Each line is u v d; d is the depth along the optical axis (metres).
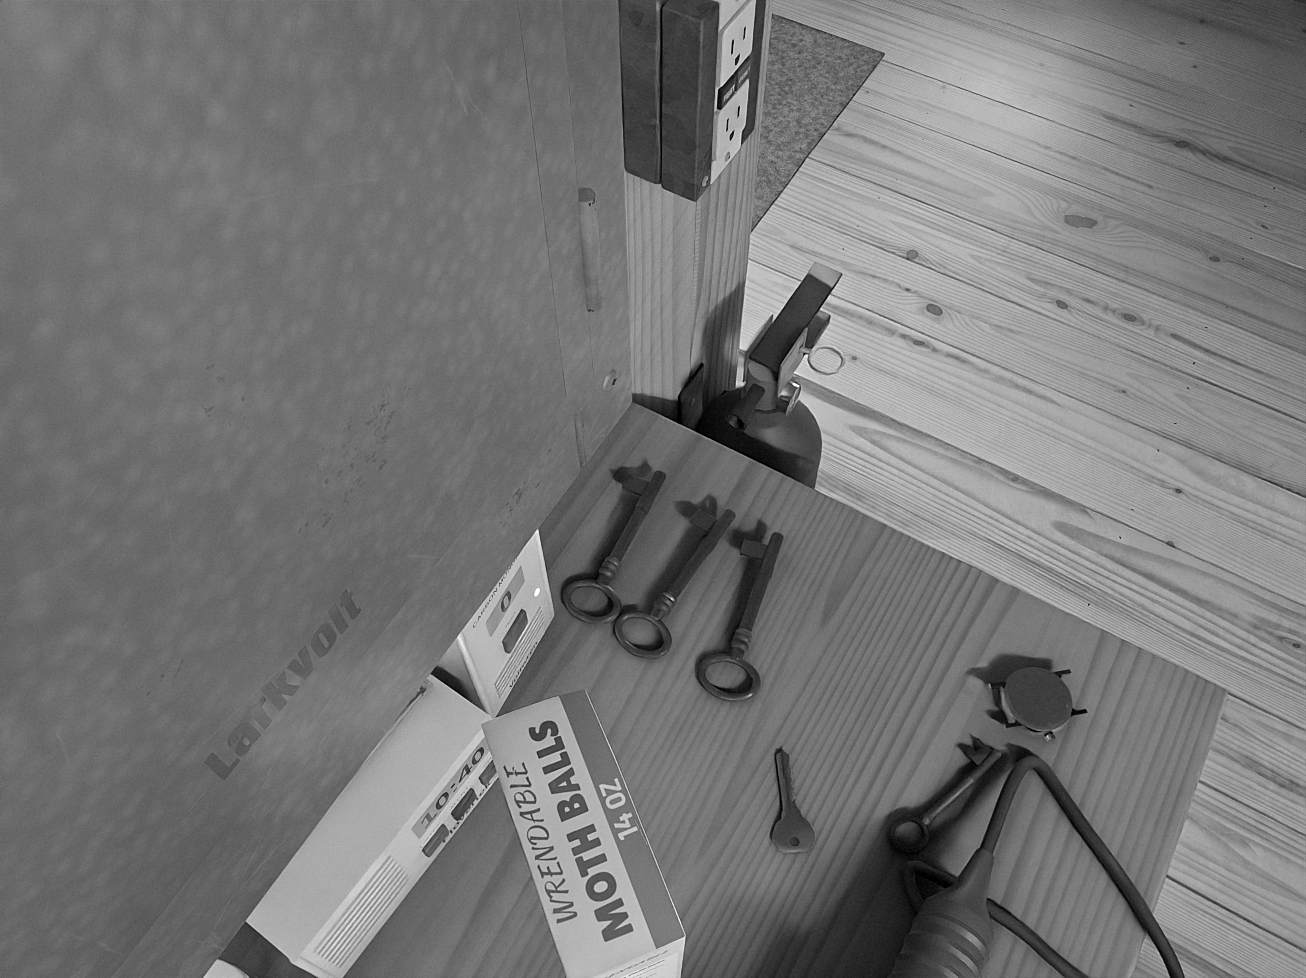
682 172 0.594
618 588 0.677
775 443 0.879
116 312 0.187
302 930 0.503
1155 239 1.939
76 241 0.173
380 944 0.571
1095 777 0.614
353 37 0.208
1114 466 1.692
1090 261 1.912
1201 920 1.347
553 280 0.335
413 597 0.347
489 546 0.393
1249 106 2.119
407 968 0.565
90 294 0.180
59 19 0.154
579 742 0.472
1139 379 1.778
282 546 0.264
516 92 0.265
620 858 0.447
